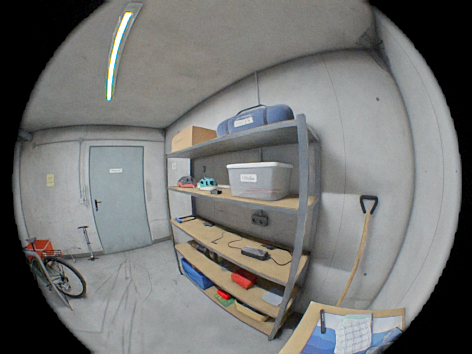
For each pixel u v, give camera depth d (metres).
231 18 0.405
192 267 1.499
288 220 0.961
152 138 2.347
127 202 2.007
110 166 1.736
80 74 0.331
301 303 0.841
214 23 0.440
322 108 0.720
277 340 0.600
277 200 0.715
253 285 0.947
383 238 0.474
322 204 0.788
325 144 0.748
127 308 0.722
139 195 2.193
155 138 2.395
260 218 1.080
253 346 0.565
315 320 0.292
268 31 0.509
